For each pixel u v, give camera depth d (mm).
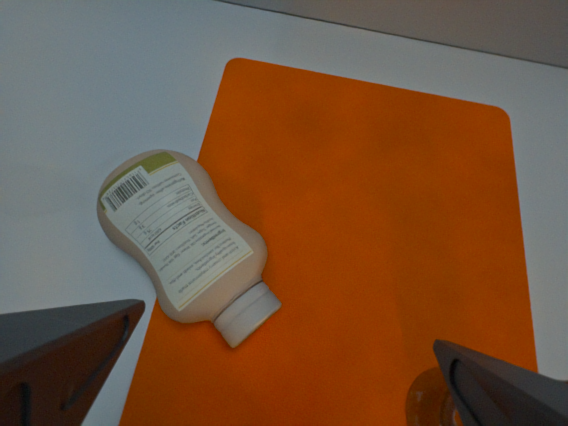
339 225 358
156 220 285
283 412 291
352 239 354
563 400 59
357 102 420
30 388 50
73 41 423
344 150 393
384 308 330
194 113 399
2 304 307
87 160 366
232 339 270
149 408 284
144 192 288
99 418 281
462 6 426
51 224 337
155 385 290
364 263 345
